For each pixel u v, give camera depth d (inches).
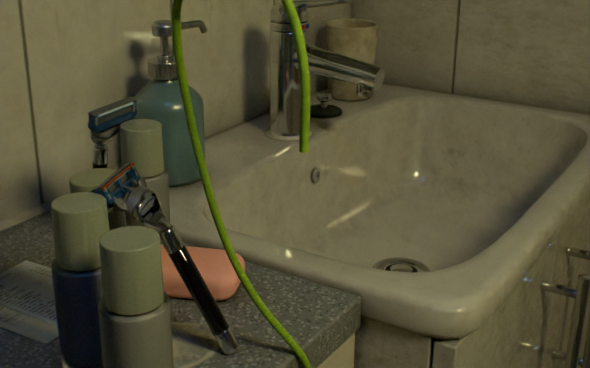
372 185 43.06
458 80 45.26
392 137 44.12
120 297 16.95
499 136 43.03
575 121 40.42
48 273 25.32
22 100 28.41
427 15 45.14
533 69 42.76
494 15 43.05
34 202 29.78
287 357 21.04
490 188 43.36
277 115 37.23
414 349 24.00
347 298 23.96
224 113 38.78
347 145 40.55
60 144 30.31
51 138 29.88
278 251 26.38
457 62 44.98
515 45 42.91
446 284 24.29
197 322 22.67
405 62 46.73
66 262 18.86
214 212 19.89
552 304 33.83
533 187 42.10
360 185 42.07
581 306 30.58
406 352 24.20
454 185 44.32
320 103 43.31
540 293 31.42
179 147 31.08
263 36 40.31
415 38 45.95
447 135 44.57
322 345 22.43
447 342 23.53
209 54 36.90
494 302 24.20
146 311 17.17
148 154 24.61
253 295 20.51
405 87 46.58
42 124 29.38
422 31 45.59
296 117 37.16
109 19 31.19
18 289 24.34
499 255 26.14
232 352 21.25
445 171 44.70
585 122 40.14
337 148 39.73
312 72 36.01
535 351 32.76
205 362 20.82
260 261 26.07
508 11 42.58
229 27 37.78
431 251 38.97
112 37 31.51
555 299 34.16
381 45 47.25
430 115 44.71
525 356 31.34
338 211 40.28
